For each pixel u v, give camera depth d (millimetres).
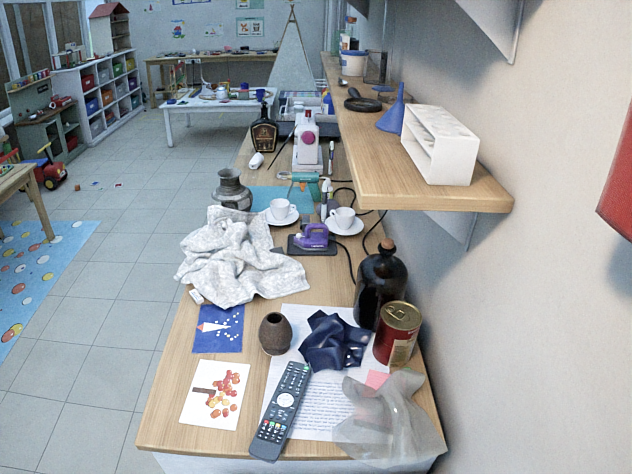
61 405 1339
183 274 946
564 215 370
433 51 774
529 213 441
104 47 4127
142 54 5282
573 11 321
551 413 367
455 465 613
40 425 1243
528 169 441
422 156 575
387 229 1255
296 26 4187
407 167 545
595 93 308
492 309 533
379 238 1133
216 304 860
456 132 481
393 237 1170
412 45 930
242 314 852
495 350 516
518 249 467
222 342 780
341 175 1502
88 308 1833
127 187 3018
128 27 4514
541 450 373
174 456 616
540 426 384
